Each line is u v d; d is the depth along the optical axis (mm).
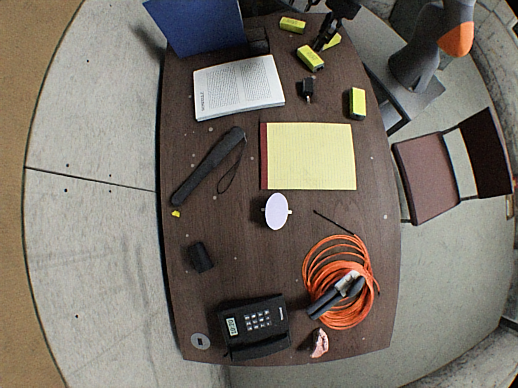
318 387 1107
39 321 217
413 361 929
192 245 585
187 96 689
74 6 251
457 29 207
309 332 542
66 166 351
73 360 254
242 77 626
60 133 330
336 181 559
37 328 191
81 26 322
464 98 974
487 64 672
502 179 334
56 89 301
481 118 389
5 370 88
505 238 745
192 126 673
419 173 713
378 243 523
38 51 208
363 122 558
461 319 840
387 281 503
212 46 660
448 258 980
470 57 897
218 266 618
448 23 224
